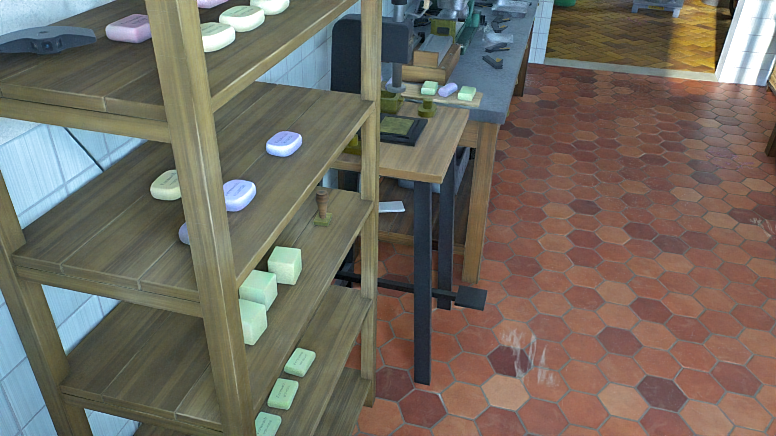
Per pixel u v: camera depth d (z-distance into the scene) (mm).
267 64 958
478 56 2898
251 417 1115
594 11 6972
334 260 1522
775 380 2388
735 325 2643
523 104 4648
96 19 1097
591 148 4043
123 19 1017
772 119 4501
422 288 2083
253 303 1287
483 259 2994
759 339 2575
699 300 2773
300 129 1446
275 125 1461
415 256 2022
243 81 890
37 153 1110
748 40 4930
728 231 3251
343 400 2071
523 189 3573
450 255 2520
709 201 3505
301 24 1108
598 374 2386
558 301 2743
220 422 1110
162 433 1518
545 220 3299
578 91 4897
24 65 893
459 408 2231
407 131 2021
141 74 878
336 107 1561
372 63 1551
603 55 5666
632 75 5230
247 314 1258
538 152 3977
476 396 2280
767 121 4469
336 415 2019
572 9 7028
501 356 2452
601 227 3254
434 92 2436
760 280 2908
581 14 6853
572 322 2629
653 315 2681
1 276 1040
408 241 2816
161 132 808
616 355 2474
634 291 2816
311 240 1591
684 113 4565
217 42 966
